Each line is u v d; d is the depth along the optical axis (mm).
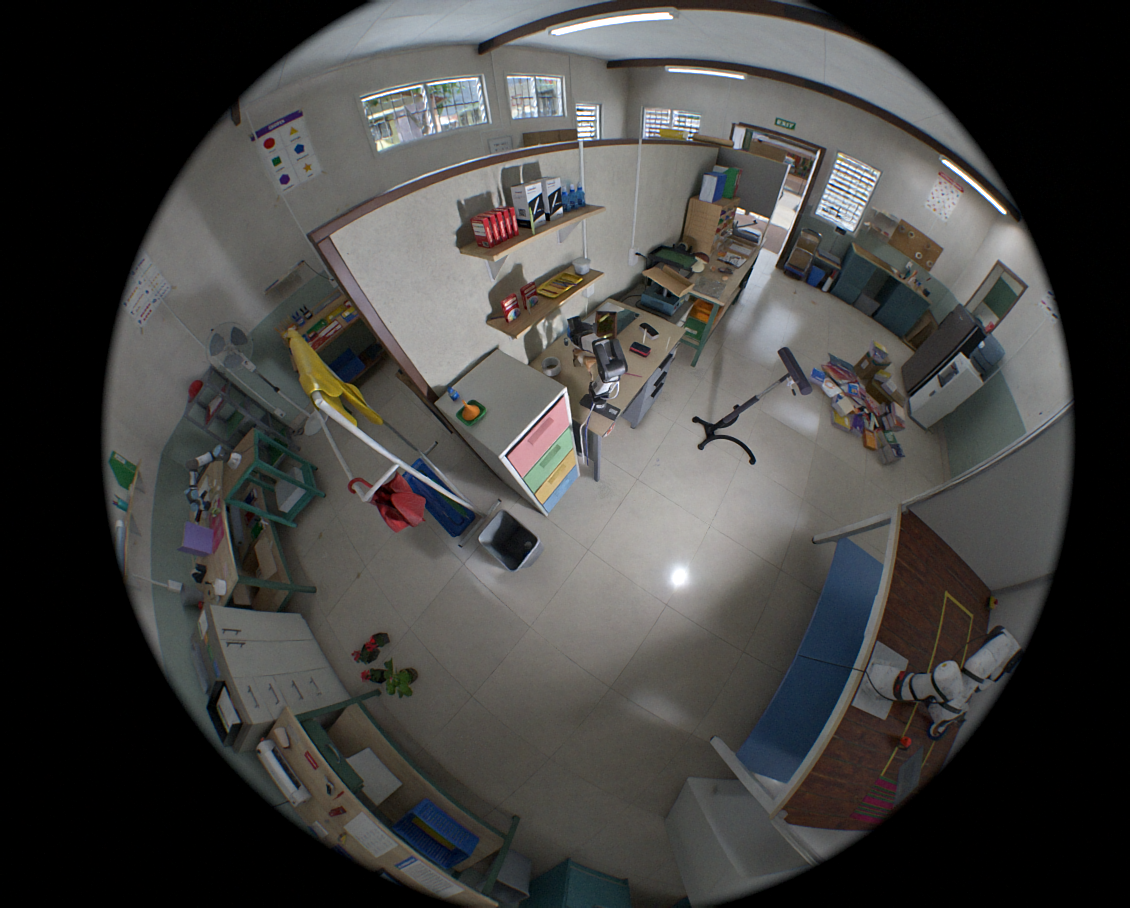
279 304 1514
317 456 1994
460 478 1869
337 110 824
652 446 1959
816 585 1371
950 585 602
